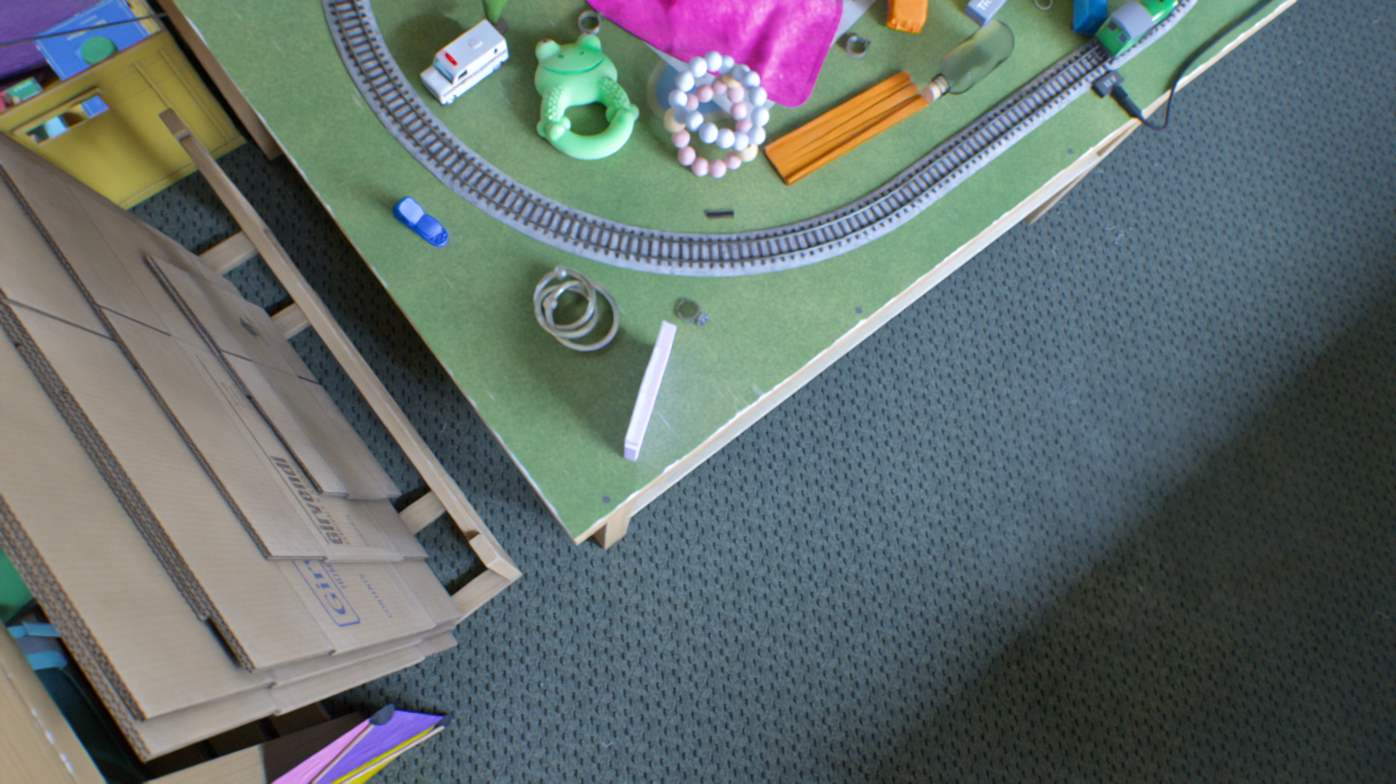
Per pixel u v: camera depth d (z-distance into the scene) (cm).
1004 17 81.6
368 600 98.9
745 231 73.1
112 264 96.1
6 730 52.4
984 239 131.0
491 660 130.8
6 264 75.8
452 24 74.3
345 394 137.5
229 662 68.1
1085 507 148.5
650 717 131.7
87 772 56.5
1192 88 172.2
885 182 75.9
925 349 151.7
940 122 78.0
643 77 75.4
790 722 134.1
